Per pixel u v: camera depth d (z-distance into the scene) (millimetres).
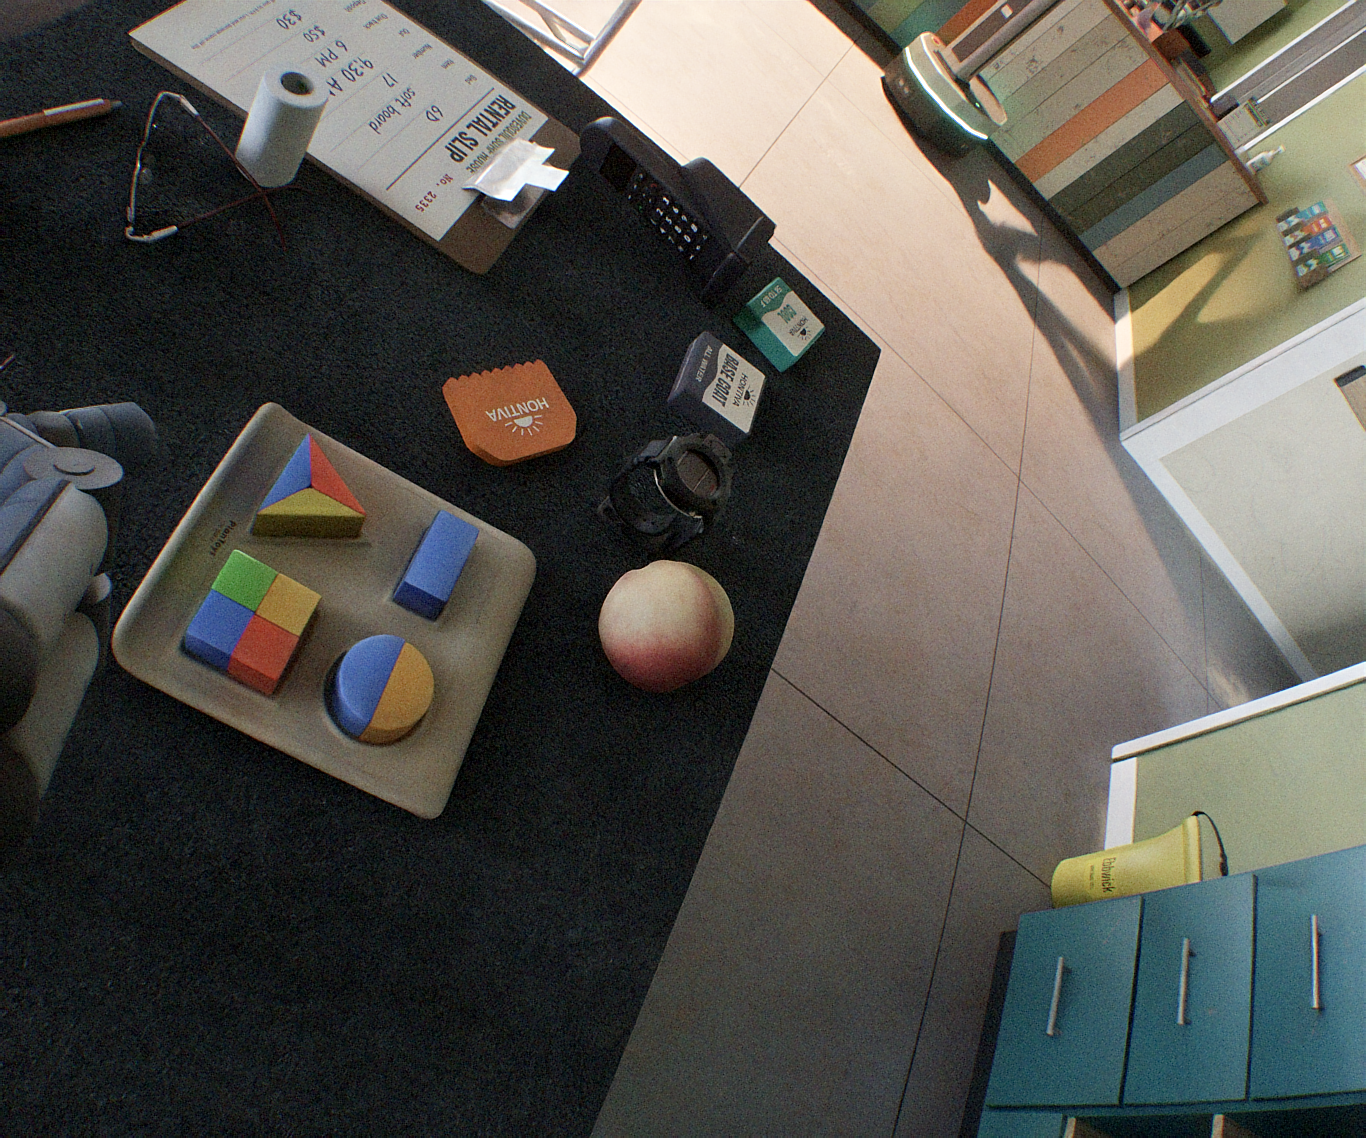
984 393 2779
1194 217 3689
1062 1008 1548
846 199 2749
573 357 638
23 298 410
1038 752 2219
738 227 696
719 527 660
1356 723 1840
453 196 623
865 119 3141
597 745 531
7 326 400
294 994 379
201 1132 329
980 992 1779
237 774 403
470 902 449
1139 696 2686
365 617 458
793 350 761
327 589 453
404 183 599
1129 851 1937
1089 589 2724
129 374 436
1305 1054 1114
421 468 529
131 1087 319
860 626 1973
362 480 488
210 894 374
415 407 542
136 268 458
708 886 1491
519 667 520
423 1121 388
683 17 2646
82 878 342
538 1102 425
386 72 630
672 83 2421
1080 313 3706
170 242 477
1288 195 3370
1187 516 3506
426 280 584
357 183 573
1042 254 3714
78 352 422
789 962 1527
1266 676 3556
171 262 473
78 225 442
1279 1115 1120
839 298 2462
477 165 650
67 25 475
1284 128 3713
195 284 478
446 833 456
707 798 564
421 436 538
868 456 2239
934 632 2130
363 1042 388
